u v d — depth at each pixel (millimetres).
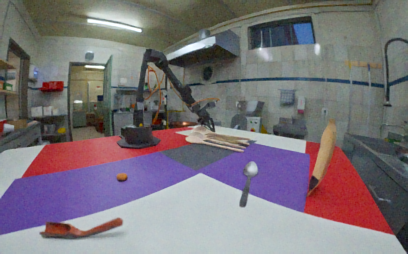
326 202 193
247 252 131
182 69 3268
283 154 505
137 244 137
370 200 140
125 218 181
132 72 3441
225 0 1614
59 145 461
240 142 635
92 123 5594
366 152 488
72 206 169
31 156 291
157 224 181
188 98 734
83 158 381
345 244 87
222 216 206
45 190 176
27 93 1372
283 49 1652
